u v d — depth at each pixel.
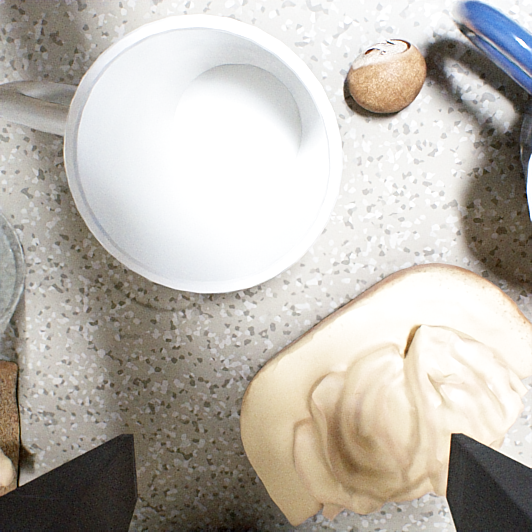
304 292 0.311
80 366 0.332
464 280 0.275
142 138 0.264
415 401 0.270
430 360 0.263
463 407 0.259
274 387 0.290
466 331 0.276
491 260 0.299
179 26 0.208
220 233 0.261
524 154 0.239
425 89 0.282
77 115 0.218
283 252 0.228
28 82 0.256
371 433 0.277
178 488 0.346
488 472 0.088
